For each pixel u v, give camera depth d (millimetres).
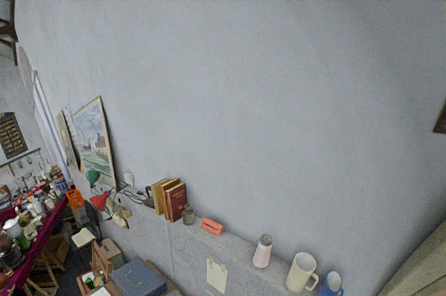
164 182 851
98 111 1194
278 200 397
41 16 1156
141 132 904
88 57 948
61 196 3050
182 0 273
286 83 220
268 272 428
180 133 663
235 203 565
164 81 583
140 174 1136
